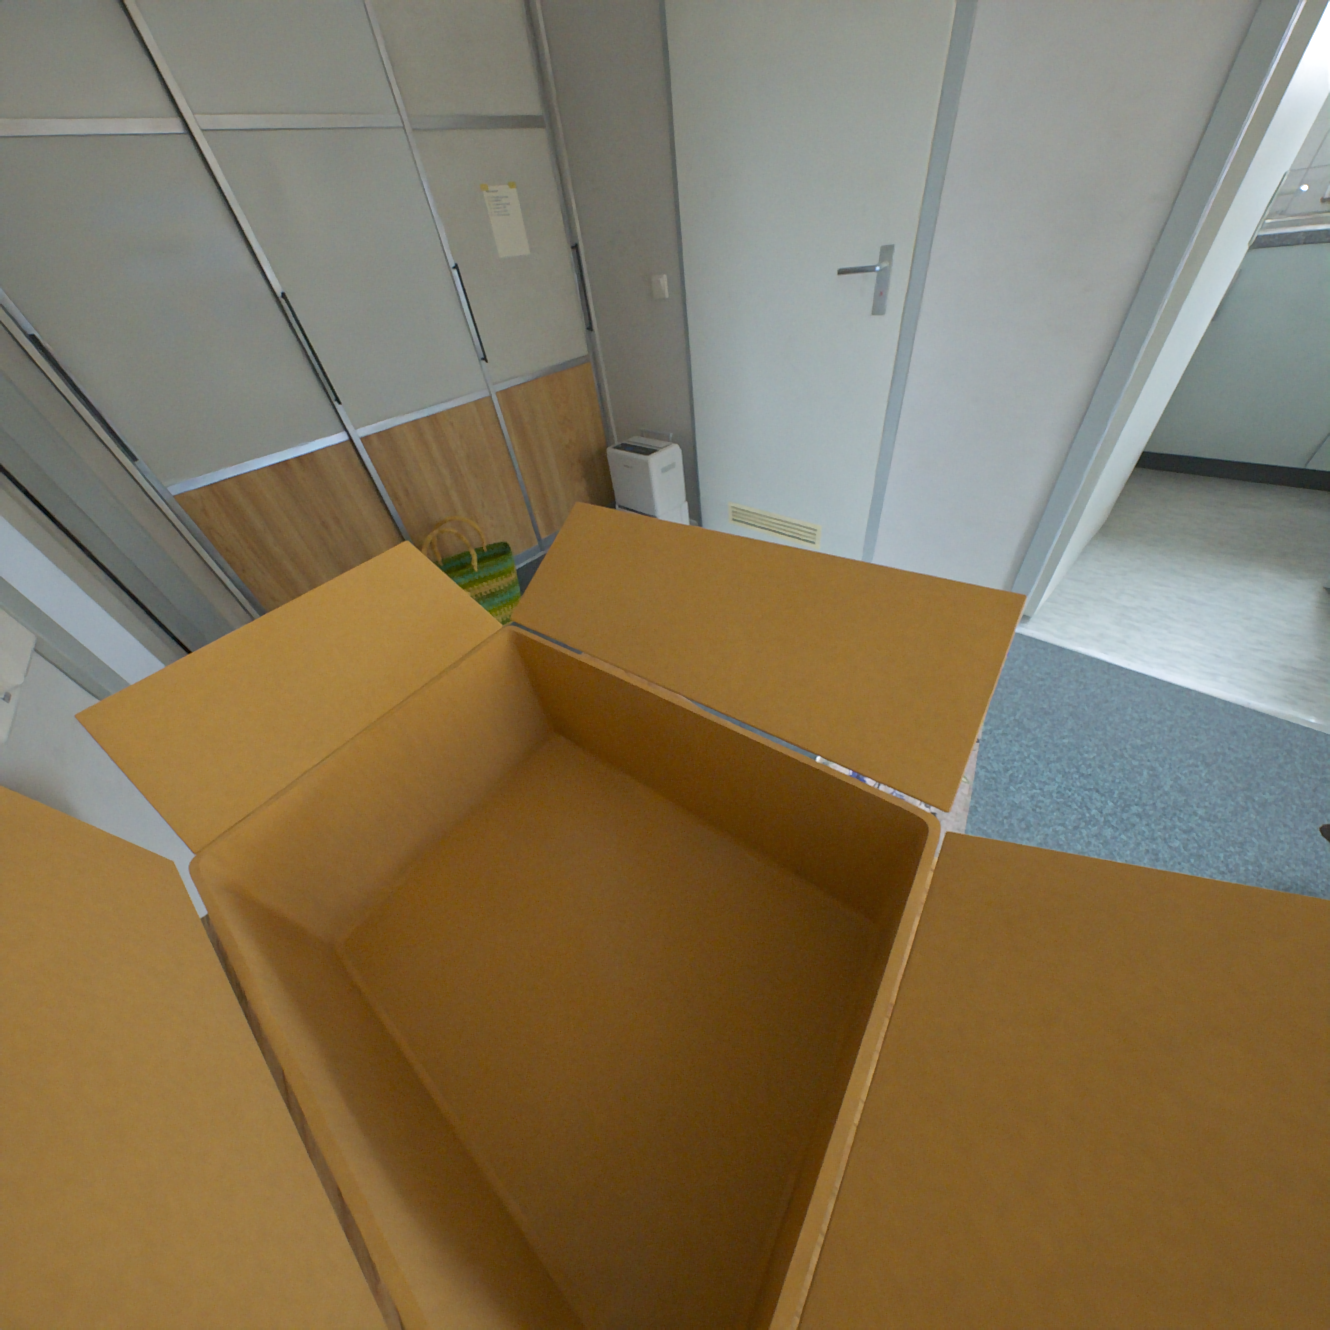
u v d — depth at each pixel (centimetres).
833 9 112.9
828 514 185.7
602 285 209.9
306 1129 25.6
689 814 35.5
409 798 33.4
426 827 35.4
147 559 103.0
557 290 210.2
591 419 247.2
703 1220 20.9
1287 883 97.7
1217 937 13.3
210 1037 15.7
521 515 237.1
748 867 32.1
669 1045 25.6
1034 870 17.1
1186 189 92.5
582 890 32.5
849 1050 19.7
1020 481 137.6
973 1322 10.4
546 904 32.1
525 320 205.8
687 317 186.4
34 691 36.7
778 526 206.4
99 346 131.0
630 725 33.0
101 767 38.0
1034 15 95.2
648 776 36.4
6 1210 8.6
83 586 98.4
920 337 136.6
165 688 27.8
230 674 29.2
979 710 21.1
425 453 195.5
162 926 18.7
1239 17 80.9
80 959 14.4
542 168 188.0
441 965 30.2
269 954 22.5
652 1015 26.7
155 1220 10.2
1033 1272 10.5
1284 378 187.7
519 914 31.9
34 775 31.1
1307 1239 9.3
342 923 32.1
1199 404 206.7
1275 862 100.8
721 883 31.6
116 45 115.5
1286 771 114.7
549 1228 21.3
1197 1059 11.7
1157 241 98.8
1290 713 125.9
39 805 19.2
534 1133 23.7
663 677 28.5
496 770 39.4
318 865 29.5
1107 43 91.0
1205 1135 10.8
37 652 40.4
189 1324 9.2
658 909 30.9
